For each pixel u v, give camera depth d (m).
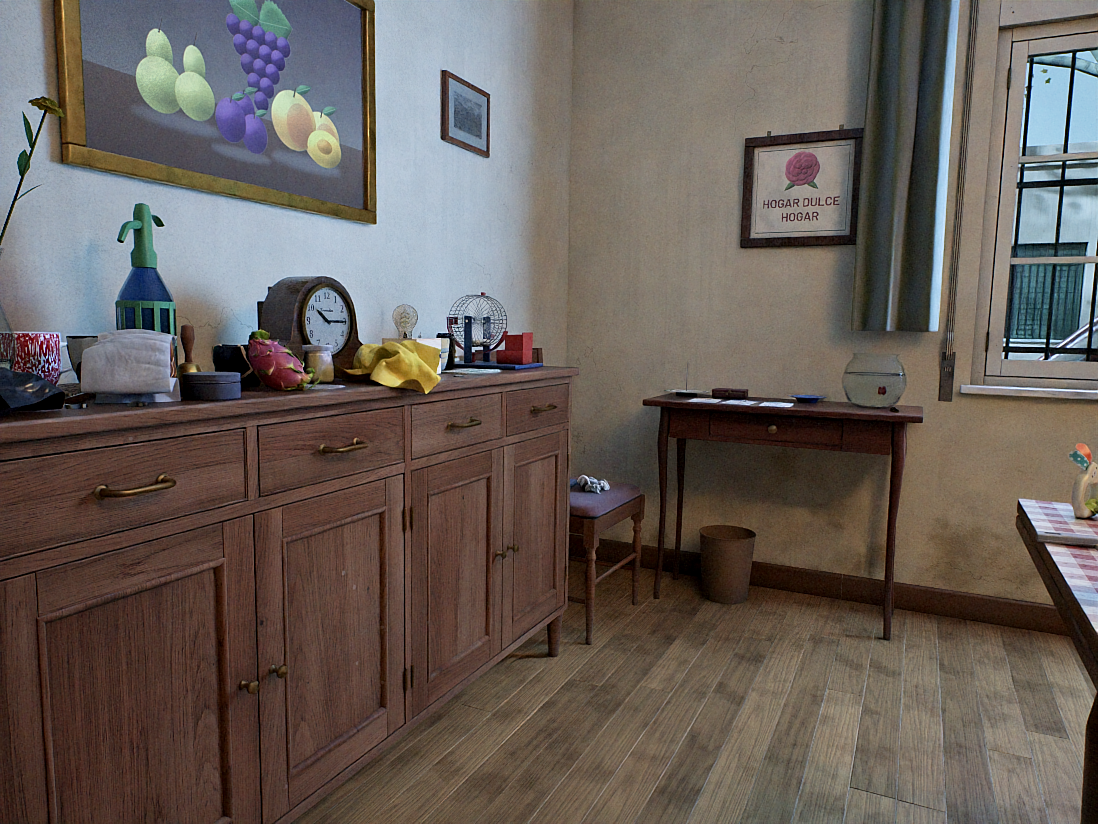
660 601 2.906
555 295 3.250
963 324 2.703
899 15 2.571
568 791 1.705
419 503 1.644
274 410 1.233
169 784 1.127
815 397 2.854
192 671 1.151
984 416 2.702
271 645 1.283
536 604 2.200
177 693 1.130
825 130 2.840
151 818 1.104
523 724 1.988
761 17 2.900
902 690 2.221
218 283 1.696
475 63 2.573
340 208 1.997
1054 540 1.026
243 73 1.709
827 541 2.977
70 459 0.956
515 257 2.912
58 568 0.952
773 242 2.936
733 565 2.858
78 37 1.363
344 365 1.714
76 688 0.990
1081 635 0.783
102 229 1.450
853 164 2.802
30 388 0.937
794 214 2.908
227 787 1.218
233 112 1.692
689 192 3.083
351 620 1.477
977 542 2.749
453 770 1.777
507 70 2.766
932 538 2.813
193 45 1.591
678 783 1.743
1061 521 1.151
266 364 1.300
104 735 1.029
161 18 1.522
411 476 1.612
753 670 2.330
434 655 1.749
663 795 1.697
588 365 3.350
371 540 1.516
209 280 1.674
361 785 1.713
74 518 0.966
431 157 2.383
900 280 2.737
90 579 0.990
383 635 1.563
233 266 1.730
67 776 0.987
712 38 2.987
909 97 2.592
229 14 1.666
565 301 3.344
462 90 2.490
